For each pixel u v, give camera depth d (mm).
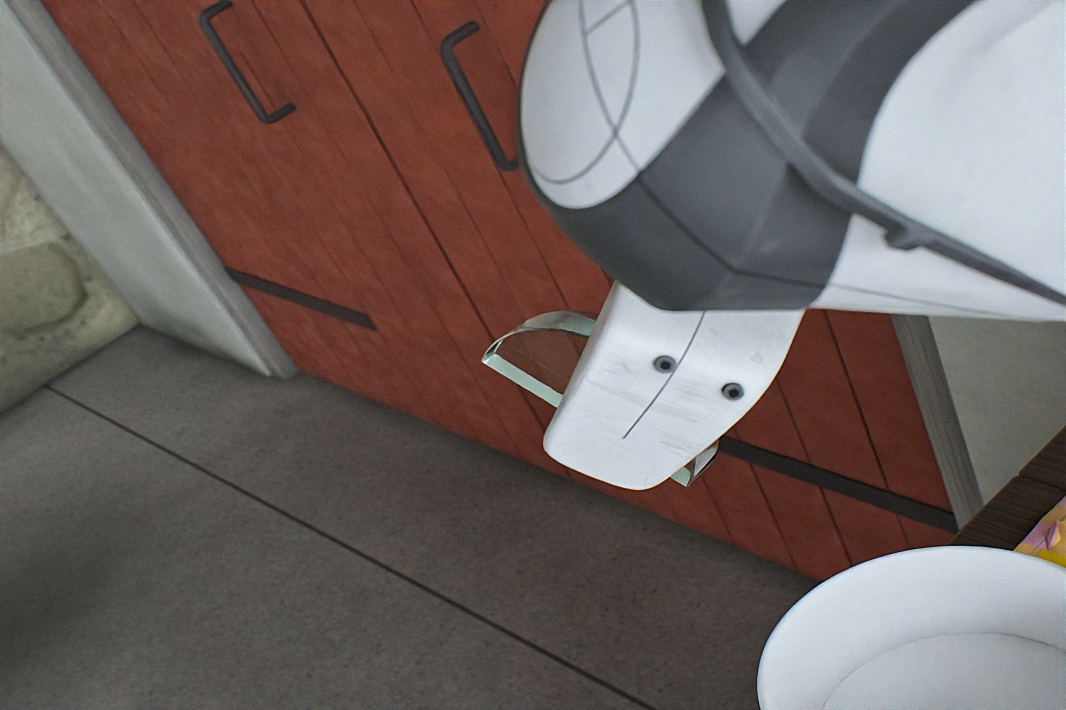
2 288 2968
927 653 753
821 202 255
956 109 250
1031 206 271
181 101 2196
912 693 736
